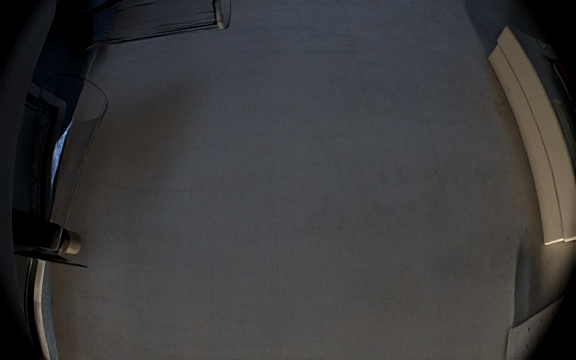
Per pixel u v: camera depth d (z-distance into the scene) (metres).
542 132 0.247
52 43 0.203
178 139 0.298
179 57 0.340
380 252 0.257
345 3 0.377
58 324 0.222
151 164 0.289
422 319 0.232
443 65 0.337
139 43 0.356
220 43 0.346
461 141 0.296
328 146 0.293
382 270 0.251
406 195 0.275
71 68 0.252
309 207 0.273
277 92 0.316
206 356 0.224
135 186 0.281
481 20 0.392
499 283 0.237
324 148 0.293
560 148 0.212
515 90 0.296
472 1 0.417
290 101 0.312
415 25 0.365
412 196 0.275
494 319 0.223
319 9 0.370
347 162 0.288
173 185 0.281
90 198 0.276
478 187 0.277
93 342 0.220
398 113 0.308
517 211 0.265
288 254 0.258
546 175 0.248
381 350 0.224
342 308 0.241
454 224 0.264
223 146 0.295
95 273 0.248
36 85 0.192
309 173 0.284
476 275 0.243
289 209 0.272
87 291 0.241
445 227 0.263
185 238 0.263
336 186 0.279
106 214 0.270
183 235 0.264
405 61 0.336
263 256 0.258
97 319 0.231
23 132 0.180
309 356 0.225
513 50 0.273
